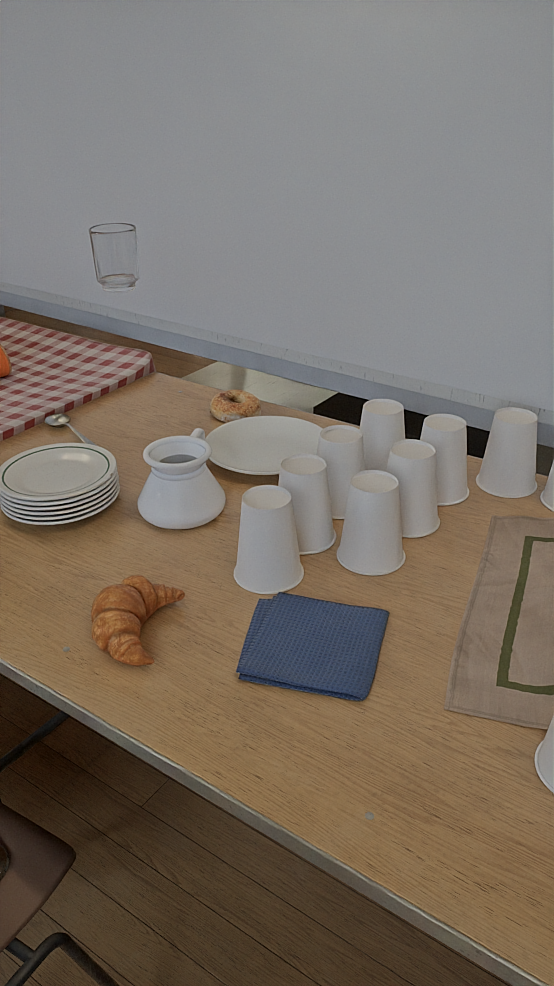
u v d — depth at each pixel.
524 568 1.003
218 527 1.107
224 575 1.008
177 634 0.909
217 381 2.885
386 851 0.662
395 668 0.853
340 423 1.399
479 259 1.248
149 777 1.626
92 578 1.007
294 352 1.559
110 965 1.296
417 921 0.622
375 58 1.217
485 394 1.338
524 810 0.694
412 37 1.171
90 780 1.622
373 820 0.688
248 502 0.955
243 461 1.264
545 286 1.203
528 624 0.911
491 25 1.100
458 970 1.279
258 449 1.300
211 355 1.715
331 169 1.340
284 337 1.551
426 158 1.233
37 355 1.718
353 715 0.795
